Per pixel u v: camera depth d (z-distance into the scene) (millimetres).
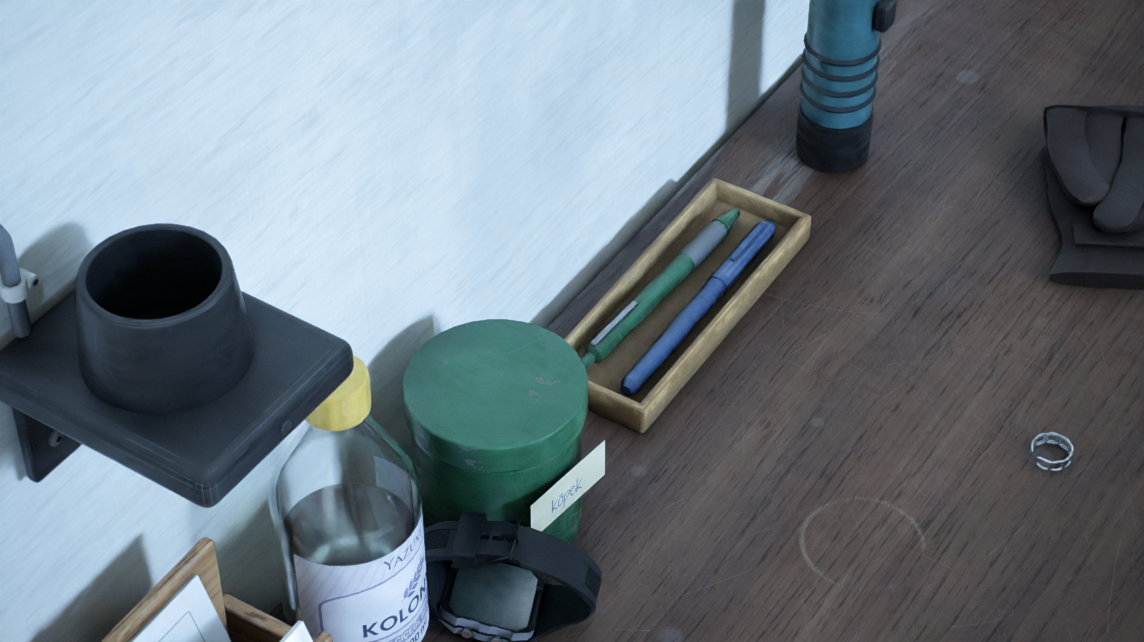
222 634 920
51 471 851
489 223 1090
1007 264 1200
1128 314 1173
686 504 1083
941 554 1061
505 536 999
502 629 1014
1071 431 1116
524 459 998
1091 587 1047
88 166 816
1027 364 1148
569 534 1058
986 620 1033
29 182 791
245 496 996
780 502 1084
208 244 790
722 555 1061
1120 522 1074
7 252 780
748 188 1244
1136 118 1245
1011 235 1216
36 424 832
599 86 1133
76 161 809
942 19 1351
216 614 917
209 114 866
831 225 1222
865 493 1087
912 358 1151
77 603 917
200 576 914
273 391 788
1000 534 1069
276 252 942
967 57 1325
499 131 1064
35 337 808
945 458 1103
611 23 1118
